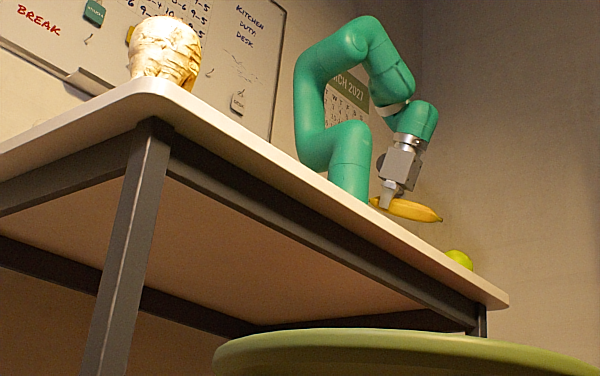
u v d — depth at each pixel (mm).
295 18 2175
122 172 770
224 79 1833
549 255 2116
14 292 1271
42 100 1406
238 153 811
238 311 1518
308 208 936
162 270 1283
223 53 1853
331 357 427
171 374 1504
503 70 2515
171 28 829
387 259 1068
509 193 2295
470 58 2644
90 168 804
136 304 671
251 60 1939
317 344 429
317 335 431
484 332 1263
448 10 2825
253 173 857
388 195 1434
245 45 1933
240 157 820
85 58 1498
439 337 414
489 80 2540
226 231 1058
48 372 1288
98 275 1309
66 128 793
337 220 974
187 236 1096
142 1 1665
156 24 825
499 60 2546
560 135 2255
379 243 1043
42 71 1421
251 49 1950
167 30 825
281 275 1241
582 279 2019
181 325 1555
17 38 1379
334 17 2358
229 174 827
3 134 1323
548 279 2088
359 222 973
